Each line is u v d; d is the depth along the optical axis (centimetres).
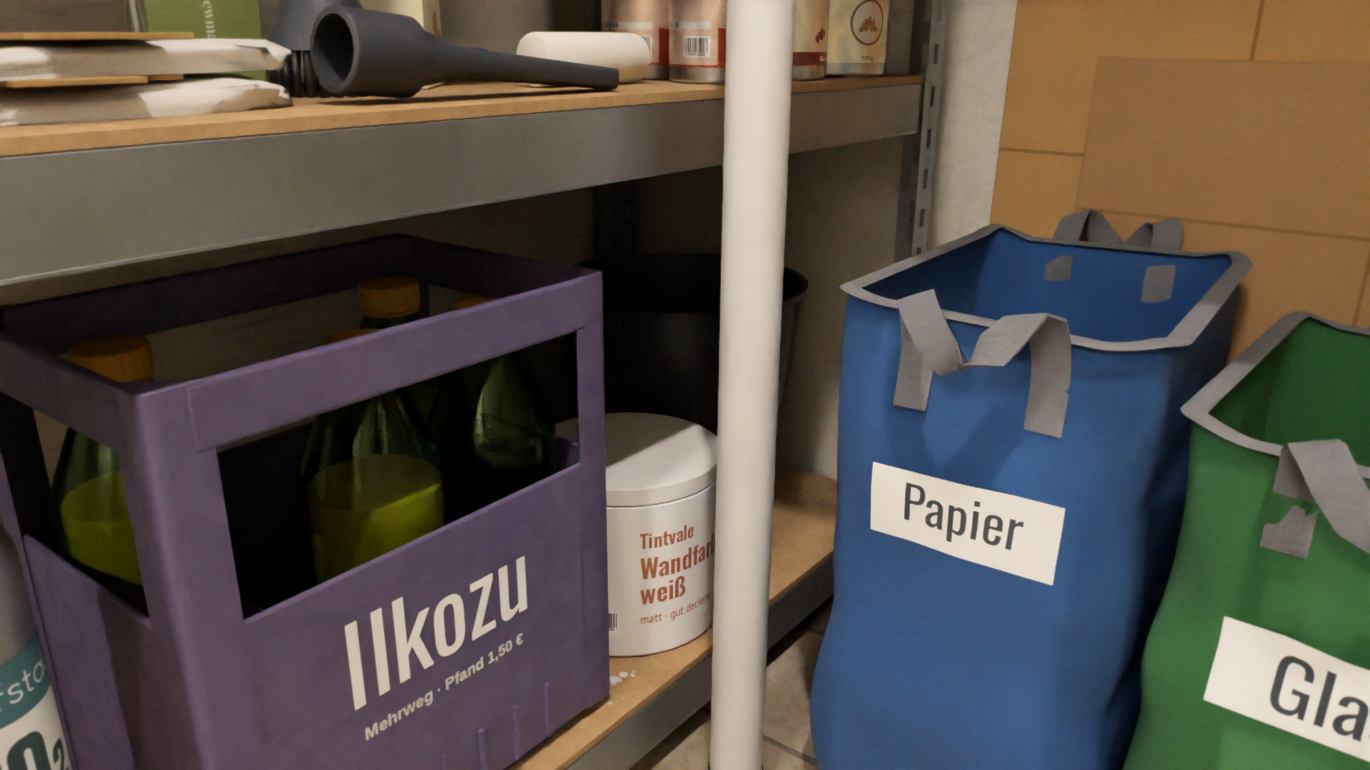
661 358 91.4
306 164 43.7
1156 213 85.4
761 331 63.4
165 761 51.4
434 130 48.9
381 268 74.6
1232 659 54.8
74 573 52.4
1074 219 85.5
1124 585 59.6
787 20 57.7
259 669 49.3
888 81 86.5
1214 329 67.7
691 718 85.7
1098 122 86.6
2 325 54.8
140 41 42.7
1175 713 57.4
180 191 39.6
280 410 47.1
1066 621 60.2
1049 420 57.8
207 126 40.0
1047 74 89.0
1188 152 82.9
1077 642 60.4
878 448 64.2
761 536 68.6
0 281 35.1
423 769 60.2
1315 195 78.1
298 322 92.2
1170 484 66.9
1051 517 58.8
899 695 68.1
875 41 84.5
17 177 34.8
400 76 49.2
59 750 44.0
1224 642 55.2
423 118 48.3
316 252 70.0
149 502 43.6
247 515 70.1
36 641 42.5
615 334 91.8
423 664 58.3
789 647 95.8
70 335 58.0
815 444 116.3
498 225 109.6
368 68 47.6
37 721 42.4
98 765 58.7
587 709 74.2
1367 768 51.3
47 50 38.9
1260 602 53.5
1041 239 85.7
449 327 54.4
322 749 53.6
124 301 60.1
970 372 59.9
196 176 39.9
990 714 64.8
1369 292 77.3
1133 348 53.4
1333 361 75.8
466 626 60.6
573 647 69.8
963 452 61.2
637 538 76.7
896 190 102.0
